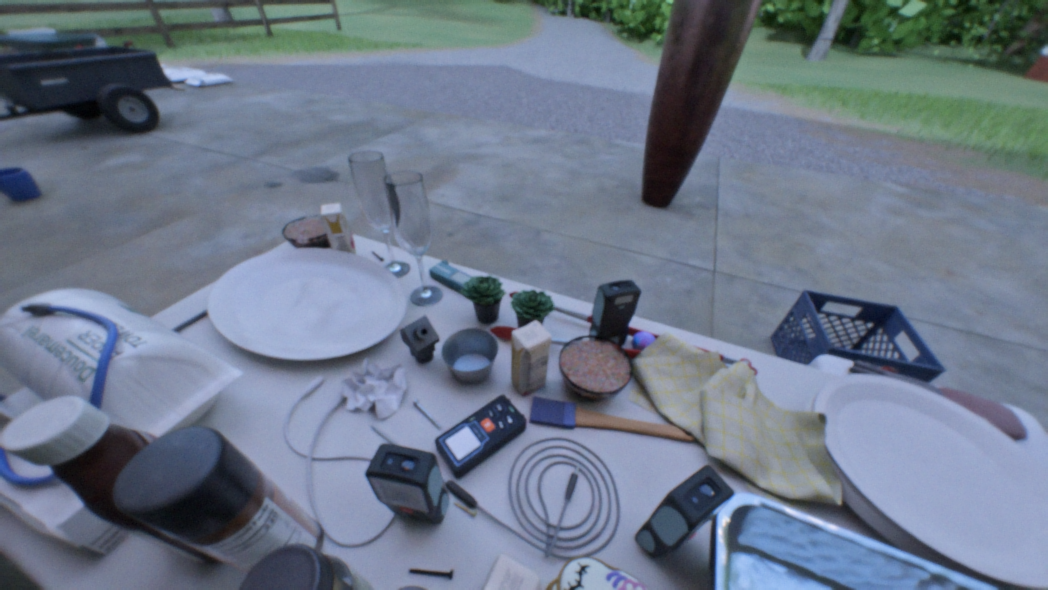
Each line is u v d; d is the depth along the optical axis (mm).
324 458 413
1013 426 851
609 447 437
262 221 2268
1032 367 1543
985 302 1872
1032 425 881
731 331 1653
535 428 453
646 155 2400
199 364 411
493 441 415
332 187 2670
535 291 543
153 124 3484
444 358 486
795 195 2814
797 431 448
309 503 381
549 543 352
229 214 2322
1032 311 1828
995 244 2331
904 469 400
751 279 1962
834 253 2188
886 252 2215
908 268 2089
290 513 300
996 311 1819
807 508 388
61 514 337
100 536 333
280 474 402
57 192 2478
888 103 5727
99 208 2329
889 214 2613
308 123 3832
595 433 451
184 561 340
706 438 430
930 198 2850
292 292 626
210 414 454
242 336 529
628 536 367
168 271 1859
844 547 312
